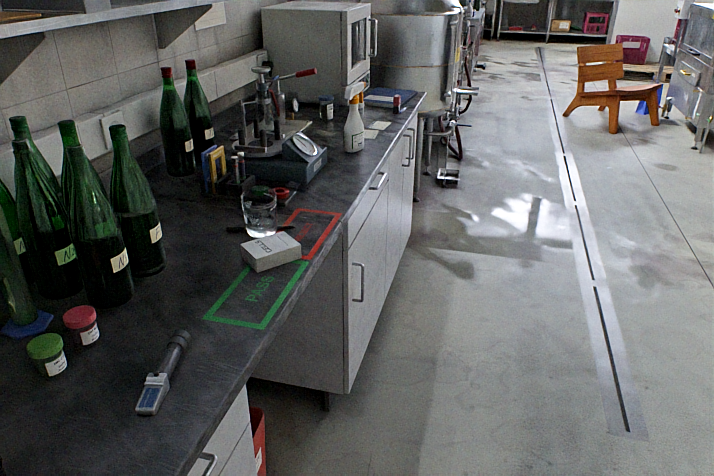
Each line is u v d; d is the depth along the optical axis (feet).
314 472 5.767
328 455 5.965
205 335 3.151
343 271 5.541
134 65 5.163
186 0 4.547
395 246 8.382
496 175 13.548
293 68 7.636
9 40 3.386
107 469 2.328
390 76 10.757
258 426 4.812
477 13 21.965
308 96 7.771
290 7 7.440
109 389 2.754
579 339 7.810
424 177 13.373
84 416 2.592
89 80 4.619
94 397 2.703
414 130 8.037
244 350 3.037
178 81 5.748
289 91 7.798
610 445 6.121
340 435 6.215
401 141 7.708
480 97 20.865
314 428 6.302
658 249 10.230
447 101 11.300
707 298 8.777
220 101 6.856
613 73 18.210
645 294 8.865
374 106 7.860
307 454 5.974
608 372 7.197
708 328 8.068
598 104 17.231
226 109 6.901
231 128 6.817
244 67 7.012
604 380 7.061
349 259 5.501
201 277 3.709
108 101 4.879
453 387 6.922
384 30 10.411
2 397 2.693
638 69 23.948
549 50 31.343
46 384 2.779
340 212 4.656
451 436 6.218
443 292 8.858
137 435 2.495
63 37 4.286
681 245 10.381
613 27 25.653
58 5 3.419
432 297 8.726
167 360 2.817
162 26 5.354
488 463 5.892
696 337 7.874
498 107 19.541
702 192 12.731
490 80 23.689
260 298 3.493
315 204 4.797
